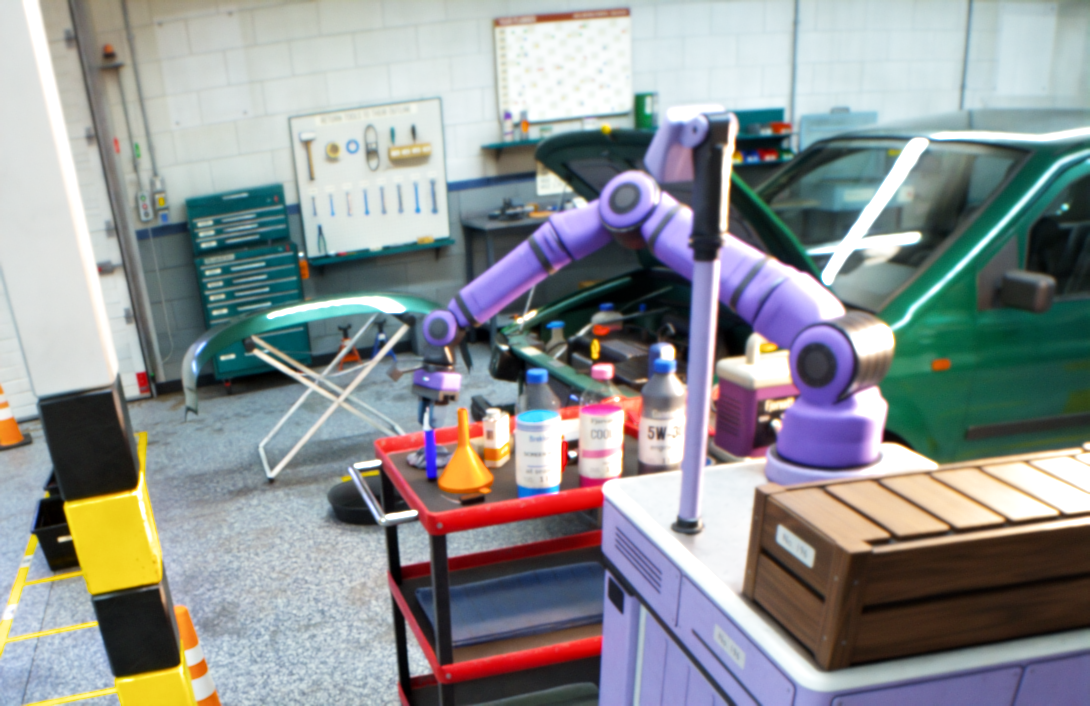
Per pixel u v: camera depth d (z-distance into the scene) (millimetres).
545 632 1978
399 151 5968
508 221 5872
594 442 1693
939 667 967
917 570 918
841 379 1291
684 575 1265
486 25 5670
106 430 1617
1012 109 2896
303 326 6138
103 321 1561
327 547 3843
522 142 5923
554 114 5986
